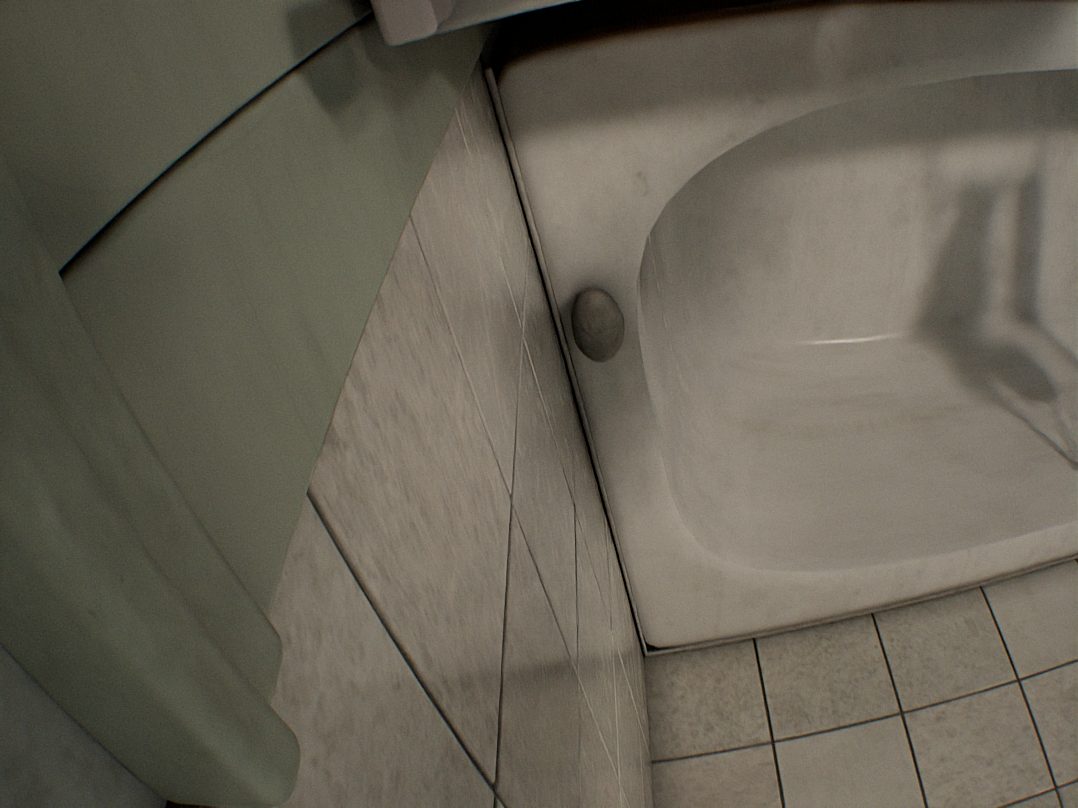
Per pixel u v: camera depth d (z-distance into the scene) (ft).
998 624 2.747
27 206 0.289
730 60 1.754
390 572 0.697
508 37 2.777
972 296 3.596
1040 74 2.855
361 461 0.681
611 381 2.333
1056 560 2.852
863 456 3.297
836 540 2.970
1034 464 3.018
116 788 0.328
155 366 0.384
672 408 2.984
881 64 1.729
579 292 2.157
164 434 0.383
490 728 0.893
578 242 2.067
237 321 0.482
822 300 3.647
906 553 2.869
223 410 0.448
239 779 0.322
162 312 0.397
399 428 0.796
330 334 0.633
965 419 3.324
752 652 3.013
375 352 0.764
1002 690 2.518
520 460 1.388
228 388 0.458
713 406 3.438
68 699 0.289
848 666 2.830
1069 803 2.061
